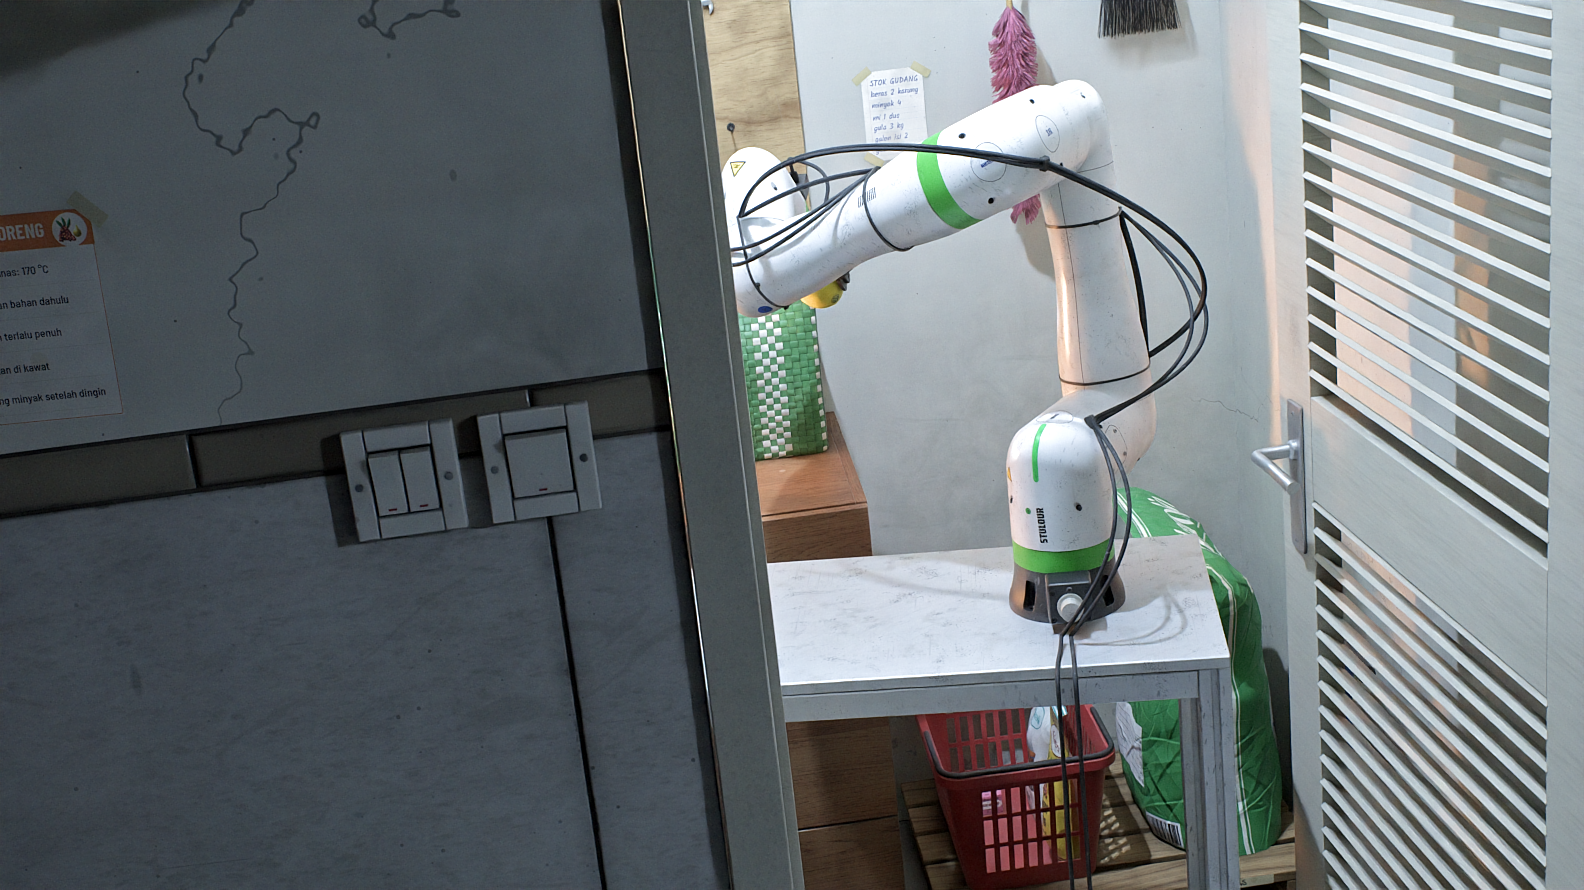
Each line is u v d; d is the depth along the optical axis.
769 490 3.196
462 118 1.418
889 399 3.560
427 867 1.582
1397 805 2.420
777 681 1.655
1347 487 2.378
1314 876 2.691
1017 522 2.642
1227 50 3.402
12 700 1.508
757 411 3.301
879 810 3.237
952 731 3.758
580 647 1.541
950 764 3.681
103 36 1.378
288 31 1.390
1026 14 3.390
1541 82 2.231
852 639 2.660
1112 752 3.286
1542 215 1.827
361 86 1.405
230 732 1.533
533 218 1.444
